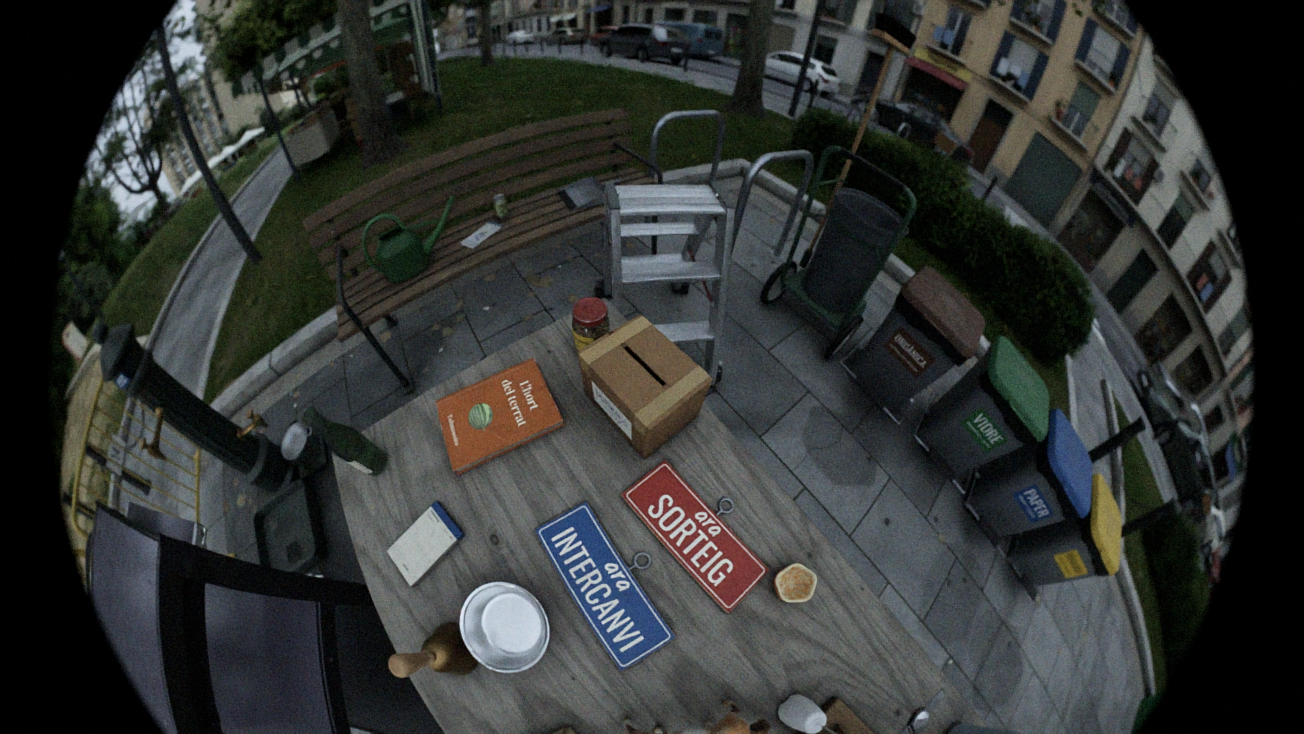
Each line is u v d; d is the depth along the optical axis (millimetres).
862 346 1634
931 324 1051
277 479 947
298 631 334
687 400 484
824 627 409
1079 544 613
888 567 1107
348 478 470
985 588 992
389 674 620
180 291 1798
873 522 1222
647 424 456
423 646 303
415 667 240
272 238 2035
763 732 254
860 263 1310
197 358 1299
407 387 1404
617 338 534
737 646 396
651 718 330
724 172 2778
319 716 239
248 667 218
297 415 1245
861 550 1156
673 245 2138
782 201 2705
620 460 551
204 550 165
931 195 2137
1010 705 558
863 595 435
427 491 485
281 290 1608
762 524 505
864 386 1446
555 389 616
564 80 5377
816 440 1433
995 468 1147
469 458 507
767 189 2794
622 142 1690
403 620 361
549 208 1520
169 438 868
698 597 438
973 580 1027
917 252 2333
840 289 1469
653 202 1032
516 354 652
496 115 3737
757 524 505
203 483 853
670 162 2722
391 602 372
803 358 1692
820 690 348
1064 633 682
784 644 396
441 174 1229
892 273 2227
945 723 263
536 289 1826
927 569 1087
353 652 623
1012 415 890
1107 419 1705
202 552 160
